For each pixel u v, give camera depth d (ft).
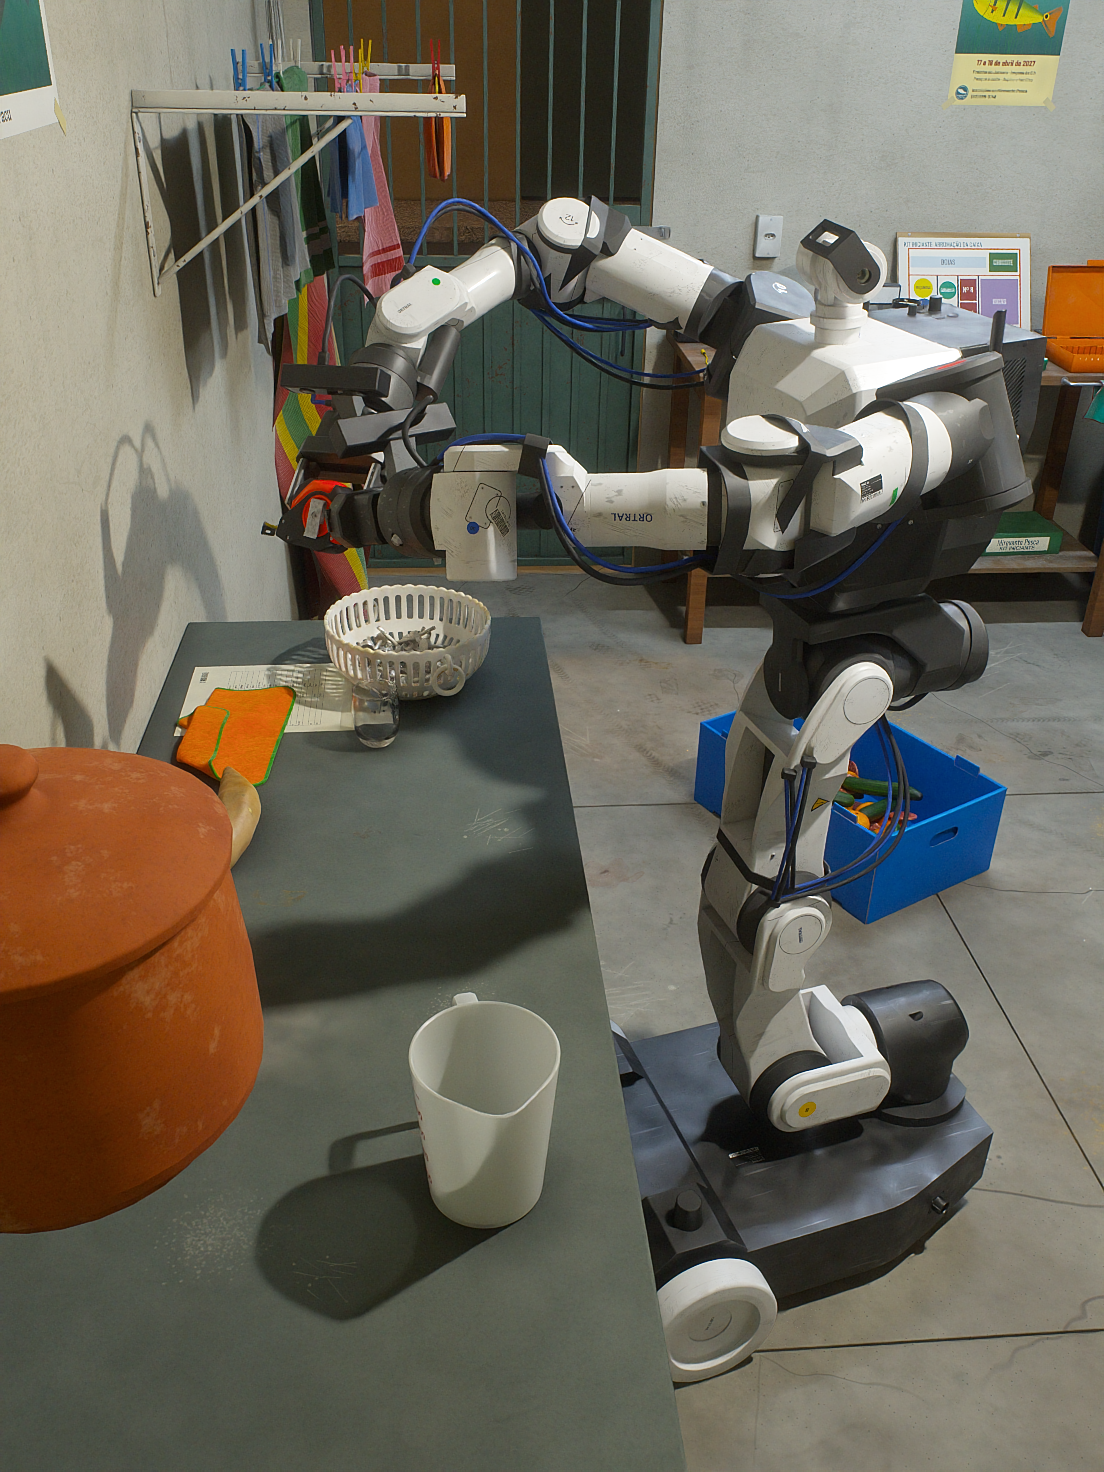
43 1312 3.212
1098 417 12.093
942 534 4.922
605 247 5.310
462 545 3.773
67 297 4.758
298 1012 4.183
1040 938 9.078
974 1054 8.051
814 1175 6.477
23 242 4.270
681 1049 7.245
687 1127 6.740
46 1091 2.191
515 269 5.264
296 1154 3.667
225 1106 2.498
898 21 12.233
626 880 9.590
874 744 10.468
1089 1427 5.932
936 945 8.988
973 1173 6.810
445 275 5.060
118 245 5.531
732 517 3.672
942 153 12.845
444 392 13.691
